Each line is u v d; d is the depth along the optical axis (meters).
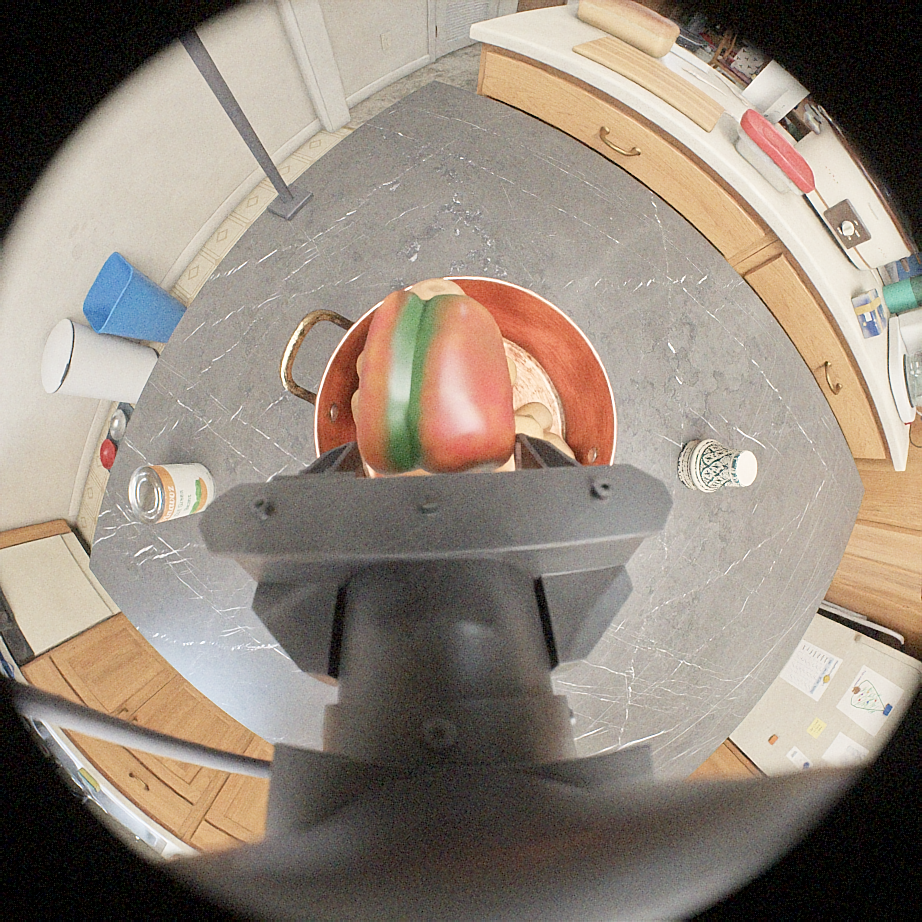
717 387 0.439
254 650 0.421
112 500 0.398
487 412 0.124
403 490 0.071
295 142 1.070
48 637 0.529
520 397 0.423
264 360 0.407
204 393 0.403
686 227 0.427
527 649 0.067
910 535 0.312
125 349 0.894
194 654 0.416
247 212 1.122
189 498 0.350
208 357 0.401
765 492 0.452
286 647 0.073
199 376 0.402
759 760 0.686
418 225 0.409
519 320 0.347
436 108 0.398
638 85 0.288
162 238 0.879
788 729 0.675
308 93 0.850
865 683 0.458
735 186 0.333
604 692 0.450
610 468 0.075
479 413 0.123
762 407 0.445
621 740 0.459
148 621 0.409
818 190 0.256
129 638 0.943
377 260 0.408
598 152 0.491
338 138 1.124
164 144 0.538
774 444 0.449
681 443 0.438
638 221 0.423
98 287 0.695
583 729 0.452
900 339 0.293
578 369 0.334
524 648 0.067
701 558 0.448
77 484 1.059
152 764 0.547
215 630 0.416
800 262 0.345
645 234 0.424
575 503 0.068
